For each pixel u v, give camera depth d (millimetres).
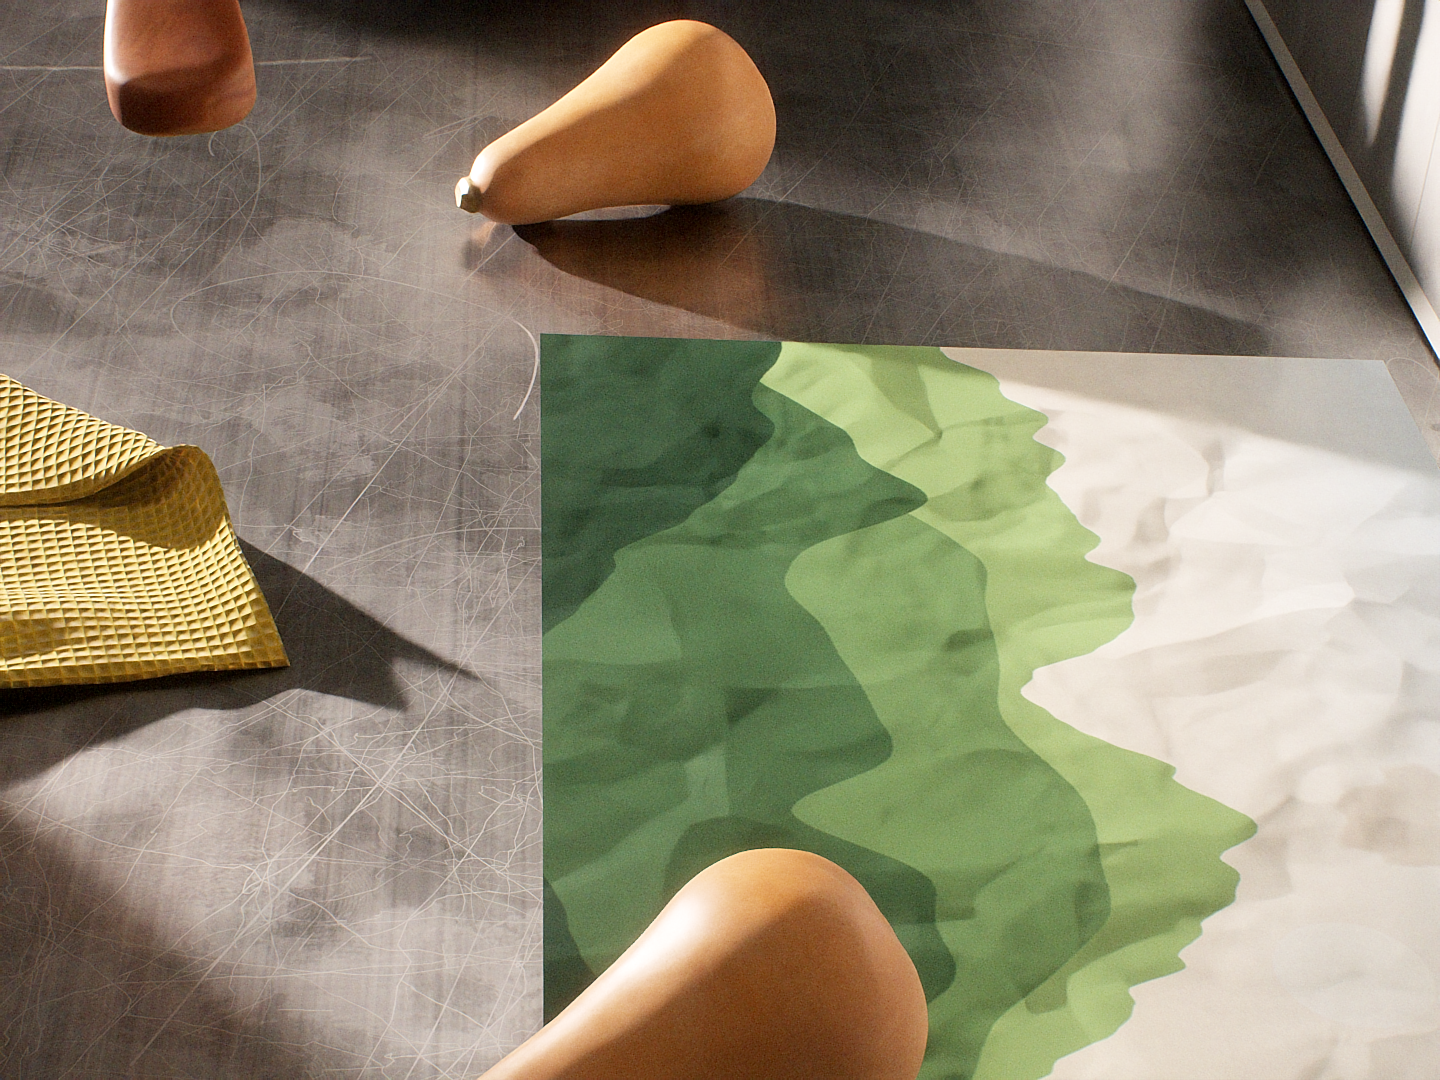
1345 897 765
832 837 771
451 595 858
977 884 758
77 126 1114
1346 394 1001
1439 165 1044
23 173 1076
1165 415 980
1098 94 1210
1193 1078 701
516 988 712
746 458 937
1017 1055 704
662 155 1055
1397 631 876
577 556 880
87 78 1152
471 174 1058
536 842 761
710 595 866
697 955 638
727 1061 631
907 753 805
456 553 878
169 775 775
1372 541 919
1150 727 824
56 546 863
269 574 861
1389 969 741
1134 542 909
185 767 779
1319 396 998
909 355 1004
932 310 1035
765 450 942
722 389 974
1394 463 962
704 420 956
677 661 836
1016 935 742
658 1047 633
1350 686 849
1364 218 1118
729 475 927
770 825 773
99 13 1208
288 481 906
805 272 1054
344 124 1134
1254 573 898
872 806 784
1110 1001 723
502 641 839
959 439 957
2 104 1126
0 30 1185
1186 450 960
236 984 707
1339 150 1162
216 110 660
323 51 1193
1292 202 1132
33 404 907
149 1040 689
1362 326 1046
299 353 976
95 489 877
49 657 808
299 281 1020
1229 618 875
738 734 807
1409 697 846
